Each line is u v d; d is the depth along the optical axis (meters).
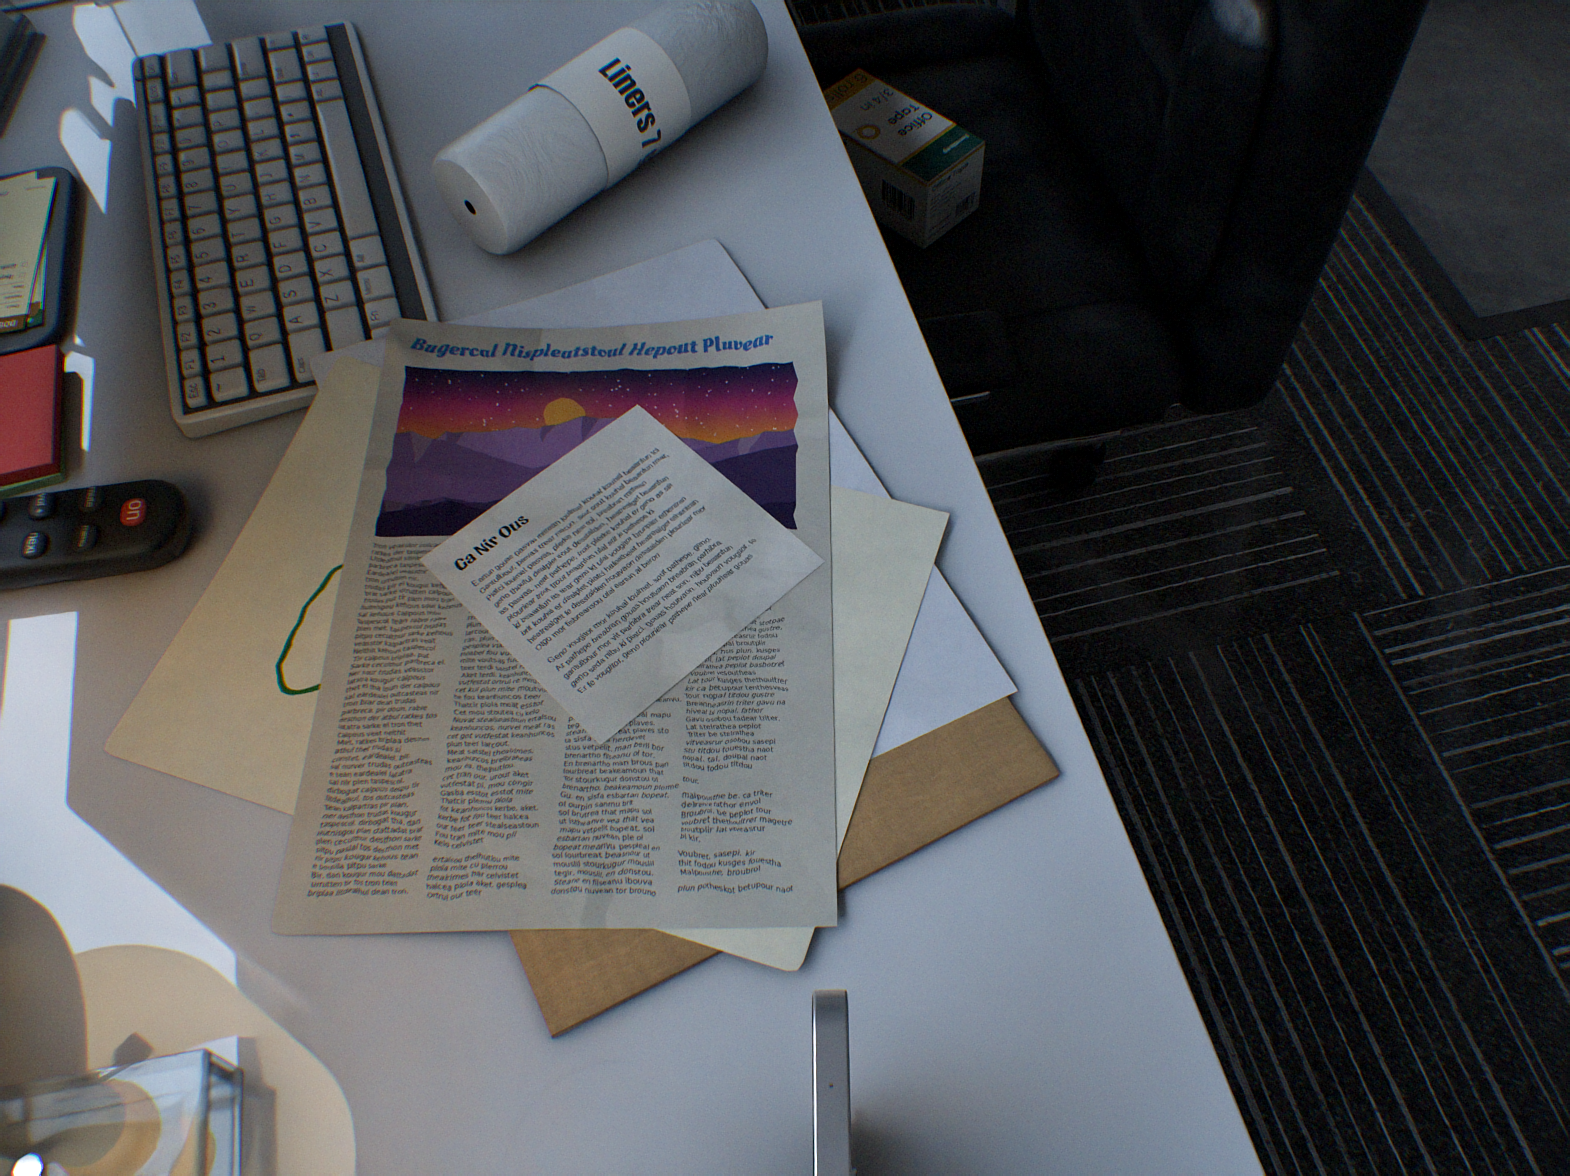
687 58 0.673
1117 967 0.465
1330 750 1.320
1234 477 1.509
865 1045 0.453
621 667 0.531
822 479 0.580
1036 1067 0.447
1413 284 1.665
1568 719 1.329
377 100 0.745
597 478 0.583
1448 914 1.224
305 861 0.496
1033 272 0.966
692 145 0.714
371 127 0.721
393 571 0.560
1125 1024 0.454
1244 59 0.744
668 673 0.529
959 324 0.764
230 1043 0.460
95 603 0.564
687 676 0.528
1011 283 0.962
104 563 0.556
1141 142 0.887
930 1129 0.438
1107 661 1.384
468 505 0.578
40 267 0.666
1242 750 1.323
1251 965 1.205
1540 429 1.532
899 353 0.626
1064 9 0.953
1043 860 0.487
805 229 0.675
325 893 0.488
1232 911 1.234
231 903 0.488
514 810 0.499
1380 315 1.638
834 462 0.586
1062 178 1.015
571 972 0.465
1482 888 1.237
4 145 0.736
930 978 0.465
